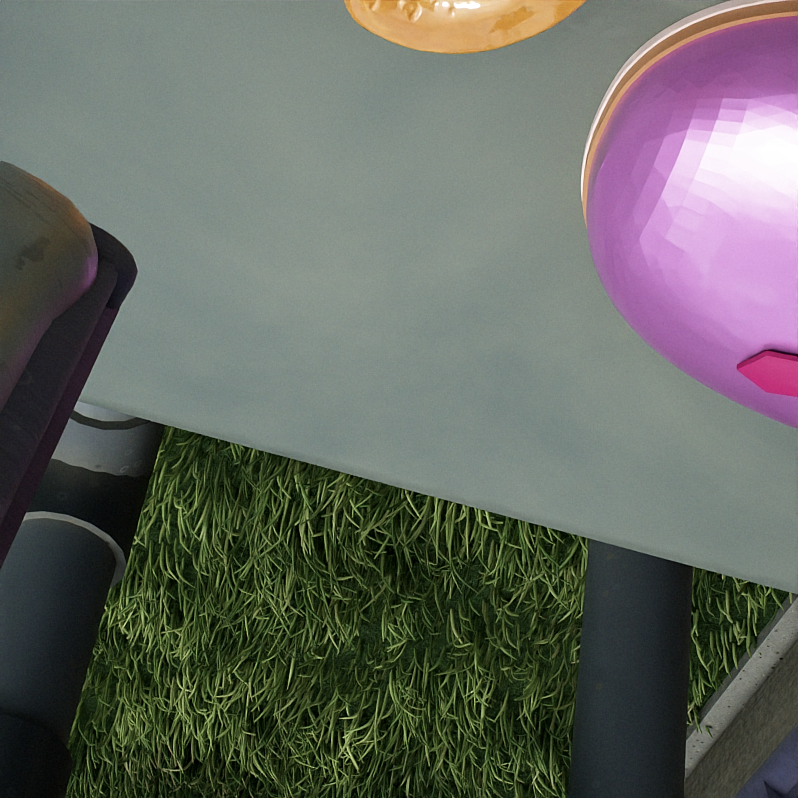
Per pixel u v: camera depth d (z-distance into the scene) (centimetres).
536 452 39.2
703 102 29.6
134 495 83.8
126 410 40.1
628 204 31.0
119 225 35.8
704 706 178.1
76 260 7.5
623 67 31.4
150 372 38.9
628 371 37.0
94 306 7.5
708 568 41.6
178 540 169.5
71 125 34.1
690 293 31.3
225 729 193.0
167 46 32.4
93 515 81.3
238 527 162.0
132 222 35.7
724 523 40.1
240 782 193.8
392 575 165.9
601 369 37.0
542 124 32.6
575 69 31.6
